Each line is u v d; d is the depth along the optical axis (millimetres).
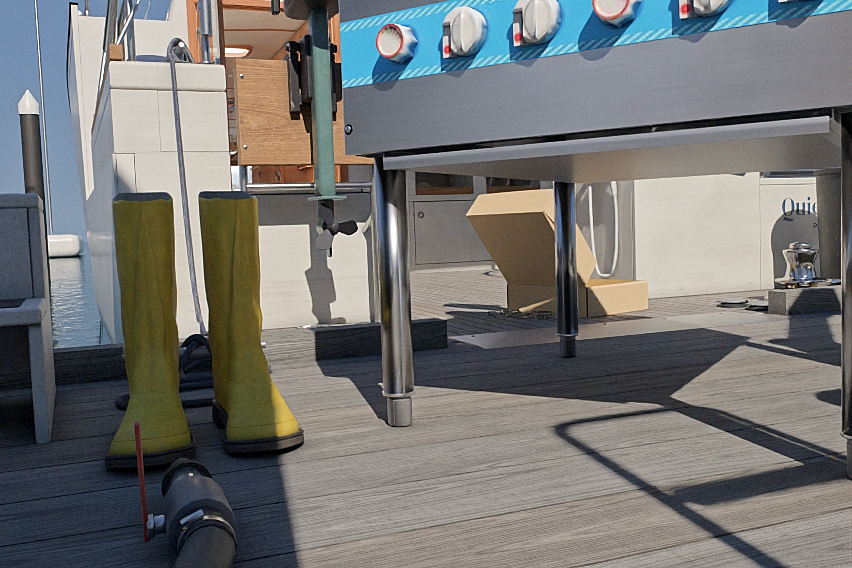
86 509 908
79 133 5451
